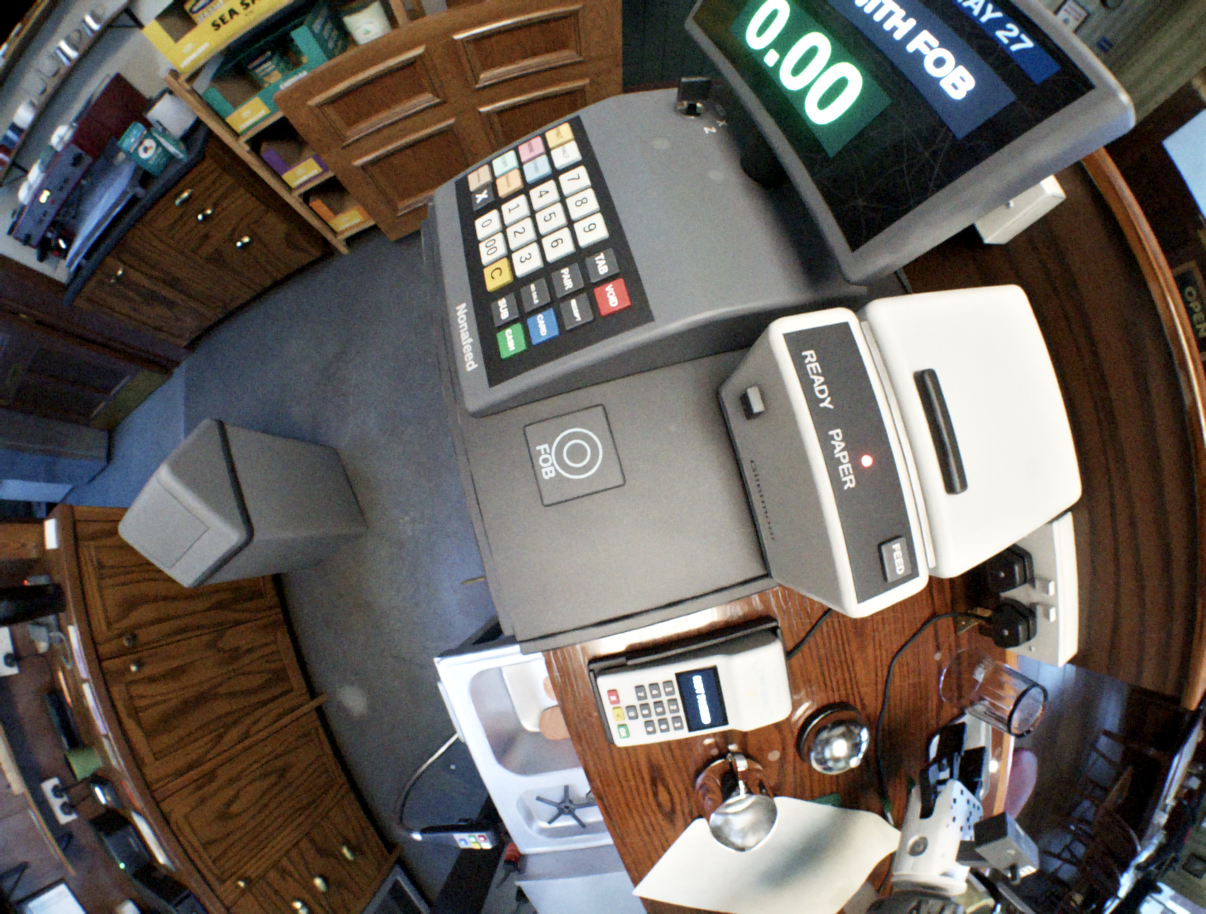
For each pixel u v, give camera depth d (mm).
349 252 1515
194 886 349
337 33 643
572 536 298
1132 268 126
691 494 300
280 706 1102
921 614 399
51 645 394
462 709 615
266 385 1480
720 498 300
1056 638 241
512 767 631
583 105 1081
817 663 396
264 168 874
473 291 280
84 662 397
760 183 240
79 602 438
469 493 314
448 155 1131
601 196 251
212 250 1022
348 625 1405
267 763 917
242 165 834
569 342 258
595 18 745
